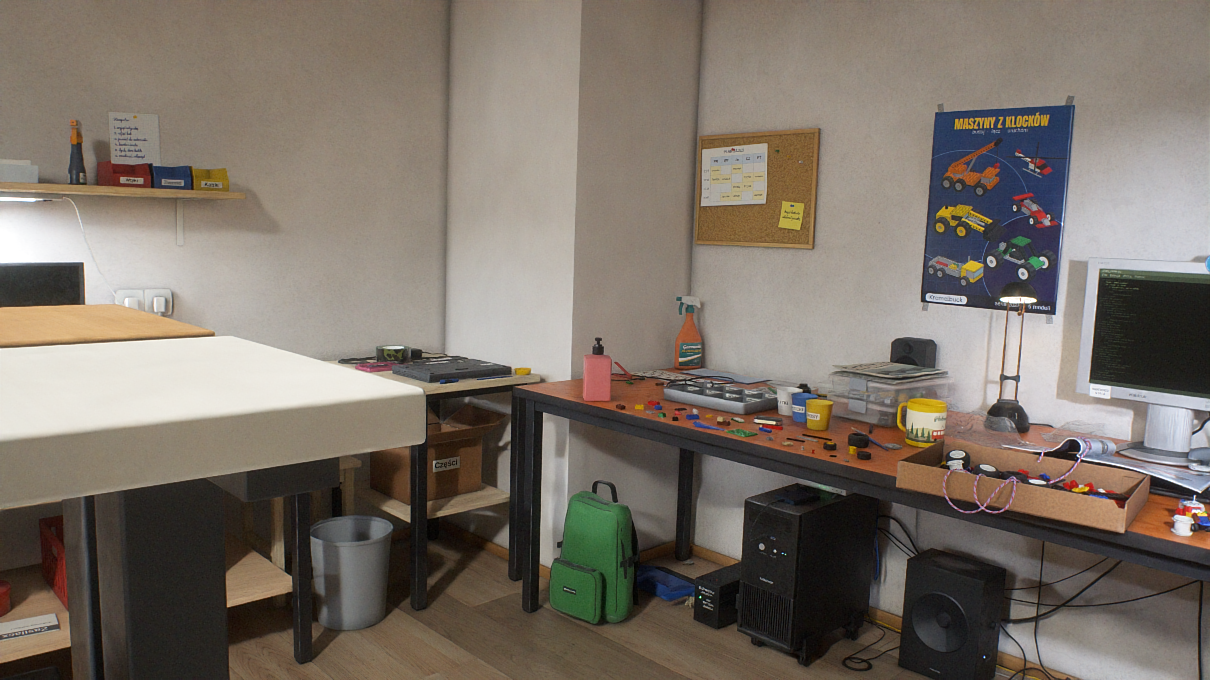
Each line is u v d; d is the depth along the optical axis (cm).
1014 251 252.5
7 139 248.0
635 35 307.8
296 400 25.4
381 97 327.5
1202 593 219.9
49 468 20.9
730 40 321.3
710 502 341.2
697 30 329.1
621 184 311.0
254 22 292.5
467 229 343.1
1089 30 234.2
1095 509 156.6
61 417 22.1
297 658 249.3
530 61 310.2
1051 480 183.4
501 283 329.5
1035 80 245.4
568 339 304.2
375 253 333.0
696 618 286.6
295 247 311.3
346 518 289.9
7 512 258.0
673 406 258.4
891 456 206.0
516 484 310.4
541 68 306.1
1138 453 209.5
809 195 300.1
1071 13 237.2
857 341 291.4
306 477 26.6
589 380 261.7
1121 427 234.6
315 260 317.0
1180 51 218.9
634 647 267.6
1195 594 223.5
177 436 22.9
